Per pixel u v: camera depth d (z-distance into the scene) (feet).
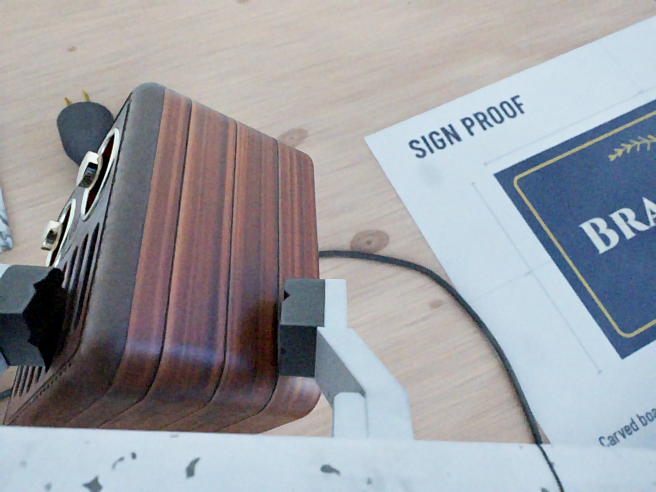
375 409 0.298
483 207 1.157
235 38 1.312
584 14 1.389
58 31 1.299
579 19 1.382
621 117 1.265
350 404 0.300
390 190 1.165
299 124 1.222
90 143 1.063
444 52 1.321
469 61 1.314
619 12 1.397
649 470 0.253
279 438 0.258
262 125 1.217
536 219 1.151
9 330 0.355
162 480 0.233
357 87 1.269
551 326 1.060
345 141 1.209
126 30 1.308
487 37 1.346
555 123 1.251
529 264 1.110
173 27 1.318
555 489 0.241
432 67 1.302
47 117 1.203
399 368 1.017
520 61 1.320
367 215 1.140
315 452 0.250
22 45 1.278
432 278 1.090
